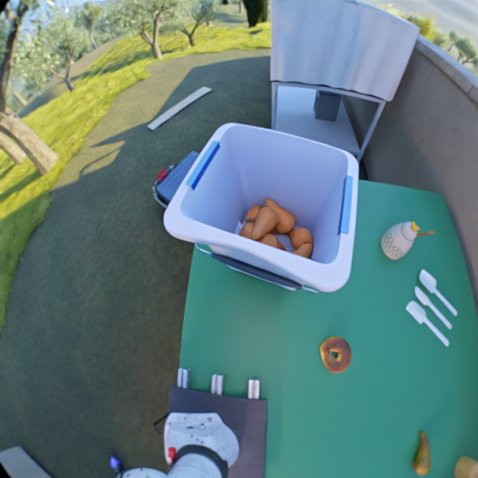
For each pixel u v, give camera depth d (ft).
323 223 1.533
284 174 1.578
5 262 4.191
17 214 5.369
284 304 1.865
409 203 2.396
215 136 1.247
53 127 9.054
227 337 1.727
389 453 1.169
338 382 1.539
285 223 1.874
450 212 2.592
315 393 1.506
